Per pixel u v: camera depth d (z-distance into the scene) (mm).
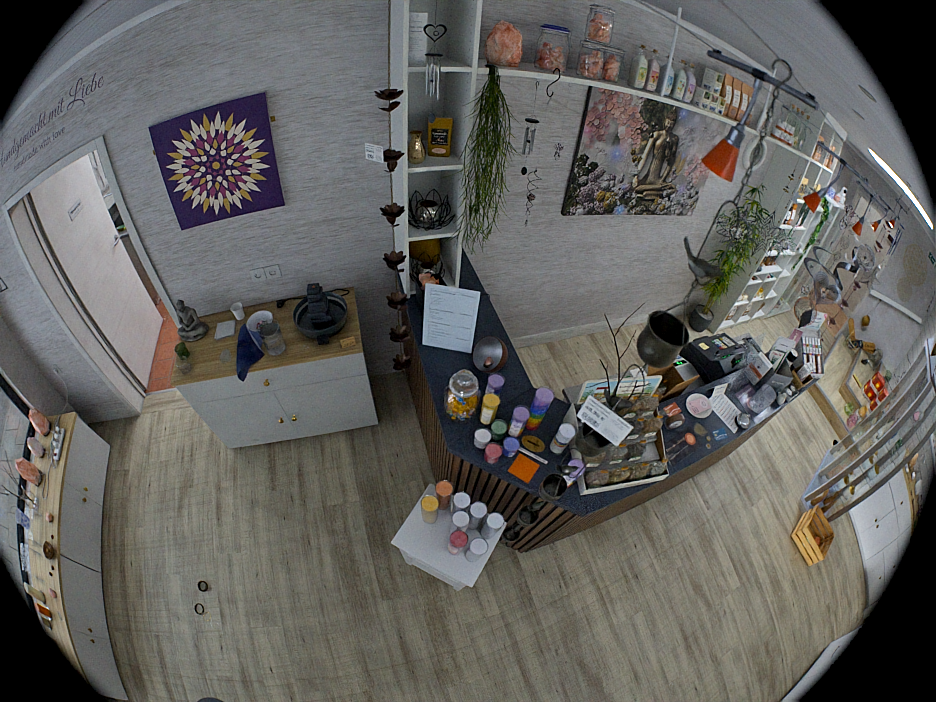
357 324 1874
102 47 625
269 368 1686
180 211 1367
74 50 459
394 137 1364
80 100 740
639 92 1219
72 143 857
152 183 1226
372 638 1539
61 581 866
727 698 1026
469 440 1313
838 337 3174
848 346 3031
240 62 1022
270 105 1211
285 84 1166
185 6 721
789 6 258
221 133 1196
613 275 2631
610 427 600
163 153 1138
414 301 1772
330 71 1188
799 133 1679
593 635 1558
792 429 2456
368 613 1637
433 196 1610
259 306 1929
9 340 1200
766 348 3145
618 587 1749
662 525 2001
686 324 3288
